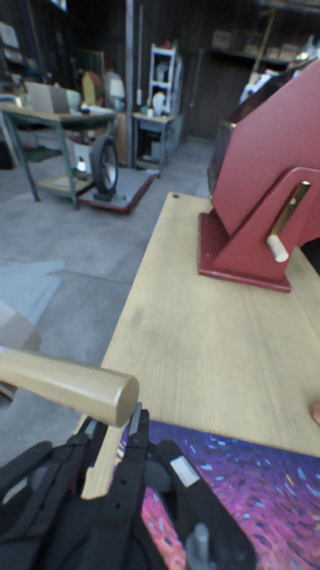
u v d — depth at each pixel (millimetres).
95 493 203
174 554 181
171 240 604
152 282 452
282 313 440
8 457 742
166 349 334
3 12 4301
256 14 6238
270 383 317
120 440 235
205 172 4669
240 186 373
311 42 6458
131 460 96
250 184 368
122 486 78
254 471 233
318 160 327
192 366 319
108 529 62
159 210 2637
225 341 363
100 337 1157
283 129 306
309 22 6194
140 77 3113
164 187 3386
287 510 213
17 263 1506
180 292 441
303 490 227
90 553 56
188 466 92
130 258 1763
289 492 224
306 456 251
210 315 405
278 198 357
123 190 2483
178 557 180
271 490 223
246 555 61
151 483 100
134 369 302
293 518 209
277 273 479
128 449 102
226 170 358
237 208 404
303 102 282
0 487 81
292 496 222
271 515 208
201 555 65
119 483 79
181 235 637
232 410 280
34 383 144
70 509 74
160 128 3216
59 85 6377
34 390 143
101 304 1336
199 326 380
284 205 364
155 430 248
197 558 65
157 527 191
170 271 492
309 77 264
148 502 202
